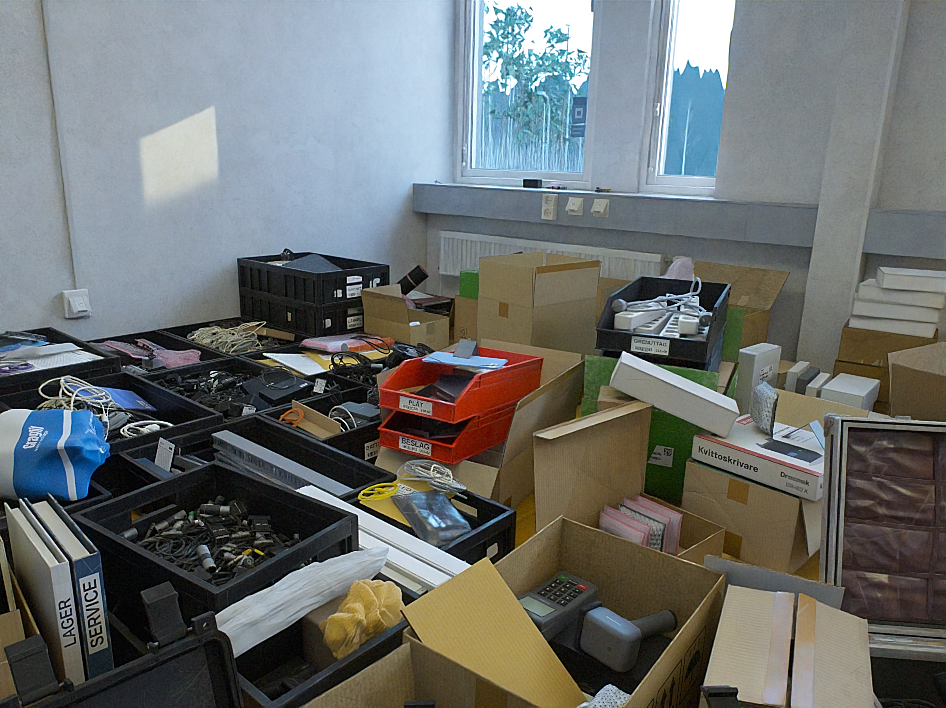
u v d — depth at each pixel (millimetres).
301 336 3037
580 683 1126
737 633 973
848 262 2672
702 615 1053
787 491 1556
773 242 2839
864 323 2432
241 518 1446
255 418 2071
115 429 2207
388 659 915
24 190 2620
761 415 1713
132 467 1747
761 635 965
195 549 1267
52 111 2640
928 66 2505
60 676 1064
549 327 2482
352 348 2760
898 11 2428
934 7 2464
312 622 1102
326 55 3484
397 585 1136
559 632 1161
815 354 2808
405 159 4002
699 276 3046
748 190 2983
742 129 2954
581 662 1116
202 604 1067
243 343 2928
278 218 3454
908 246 2539
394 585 1094
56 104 2633
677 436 1891
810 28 2723
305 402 2201
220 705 864
